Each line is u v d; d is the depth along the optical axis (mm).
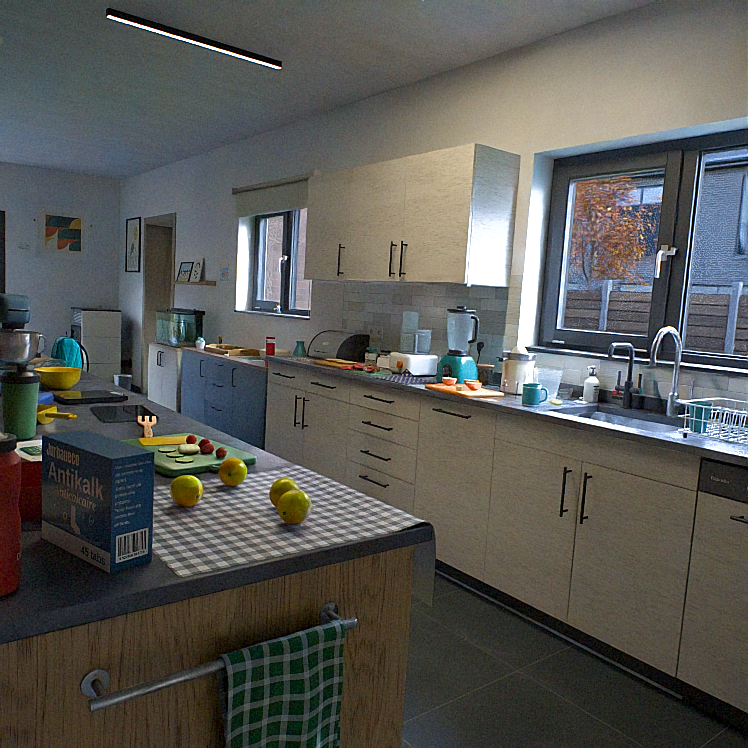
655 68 2918
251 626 1035
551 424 2667
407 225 3715
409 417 3355
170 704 965
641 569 2372
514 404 2889
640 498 2369
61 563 978
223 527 1165
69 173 8393
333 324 4931
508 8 3066
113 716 914
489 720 2147
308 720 1031
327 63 3929
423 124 4109
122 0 3231
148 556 1001
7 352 2722
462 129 3847
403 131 4259
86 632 877
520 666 2483
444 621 2800
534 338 3634
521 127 3508
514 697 2283
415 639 2636
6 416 1700
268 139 5641
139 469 971
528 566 2775
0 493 842
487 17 3174
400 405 3408
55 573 943
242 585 1005
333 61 3889
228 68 4122
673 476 2271
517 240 3546
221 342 6190
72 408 2185
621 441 2424
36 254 8254
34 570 949
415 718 2134
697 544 2211
